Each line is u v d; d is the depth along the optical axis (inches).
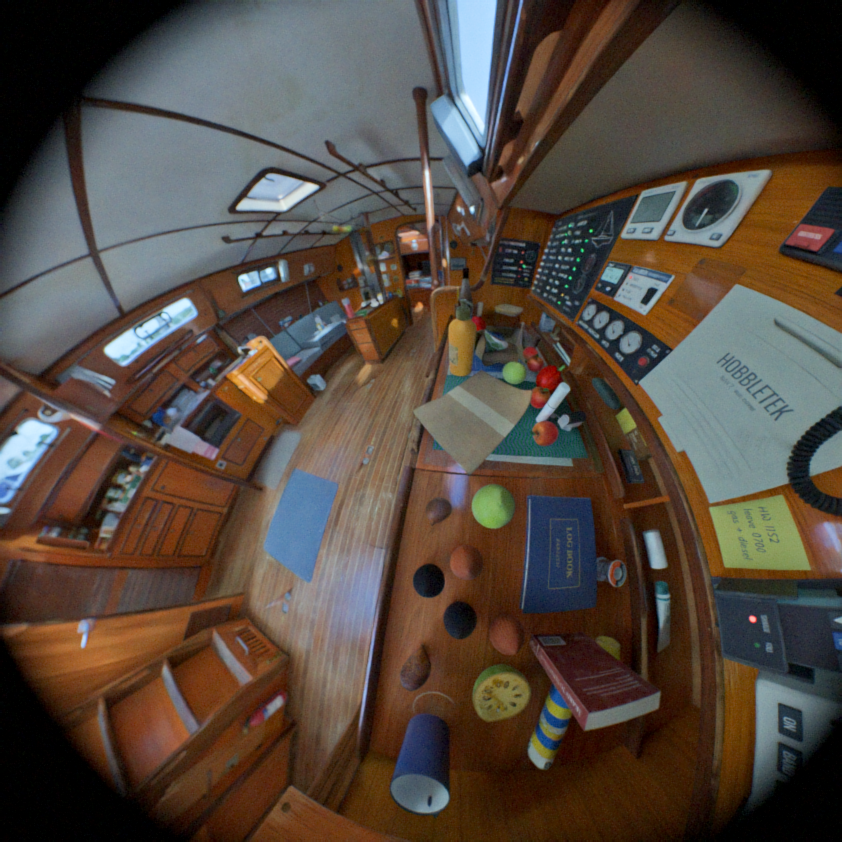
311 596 22.45
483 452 12.95
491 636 4.69
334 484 42.68
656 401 5.06
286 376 49.65
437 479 12.12
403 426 55.16
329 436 54.12
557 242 13.37
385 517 37.46
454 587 7.46
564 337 27.44
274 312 59.22
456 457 12.84
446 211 42.63
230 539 25.83
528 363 18.71
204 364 27.46
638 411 6.61
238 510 33.15
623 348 7.73
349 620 20.44
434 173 17.61
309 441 53.07
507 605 6.41
